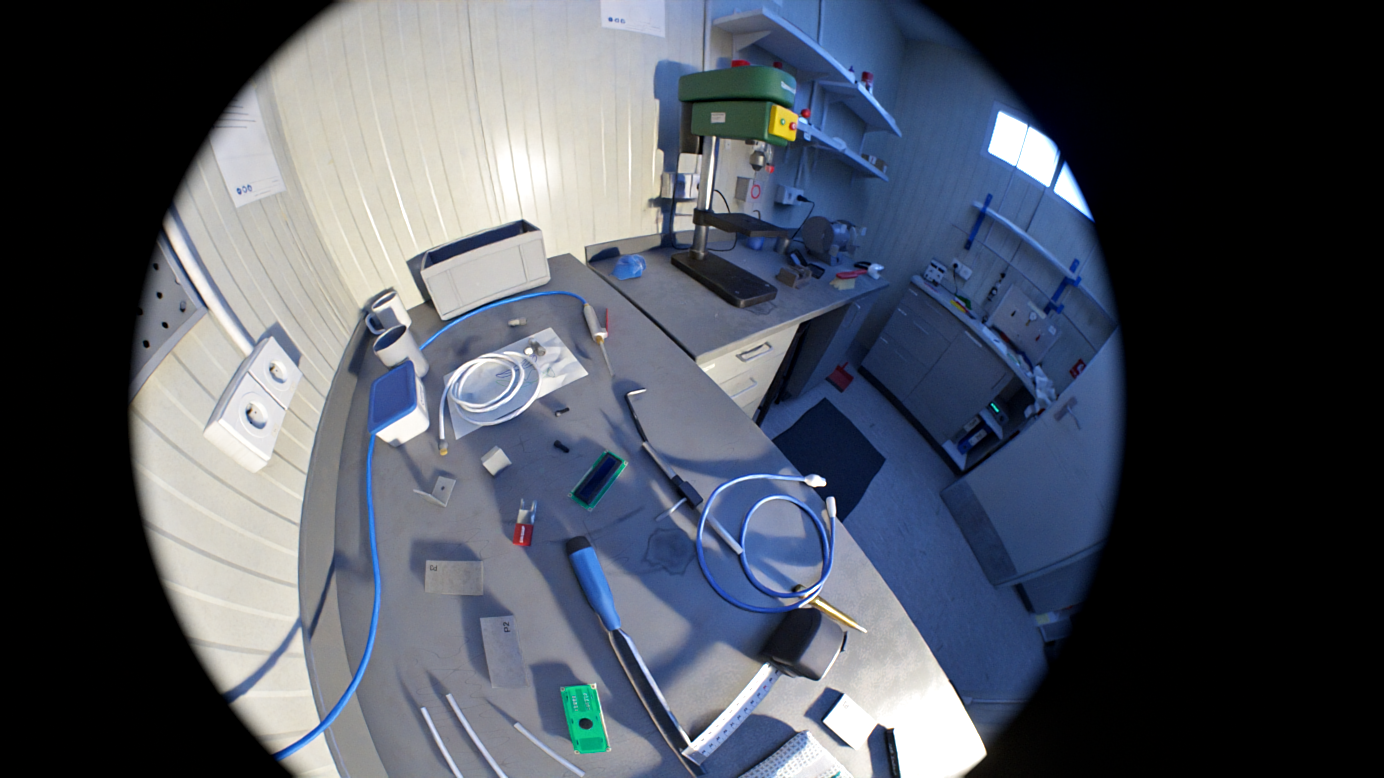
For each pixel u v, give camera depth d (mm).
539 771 113
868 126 761
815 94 583
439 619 212
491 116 409
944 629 557
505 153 503
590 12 253
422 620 207
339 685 106
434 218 530
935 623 601
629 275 753
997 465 651
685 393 422
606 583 242
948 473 1135
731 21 286
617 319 551
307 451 264
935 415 1181
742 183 854
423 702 142
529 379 444
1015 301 564
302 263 292
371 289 545
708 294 723
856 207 1321
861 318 1173
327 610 164
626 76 445
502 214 628
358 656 153
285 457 211
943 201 810
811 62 389
